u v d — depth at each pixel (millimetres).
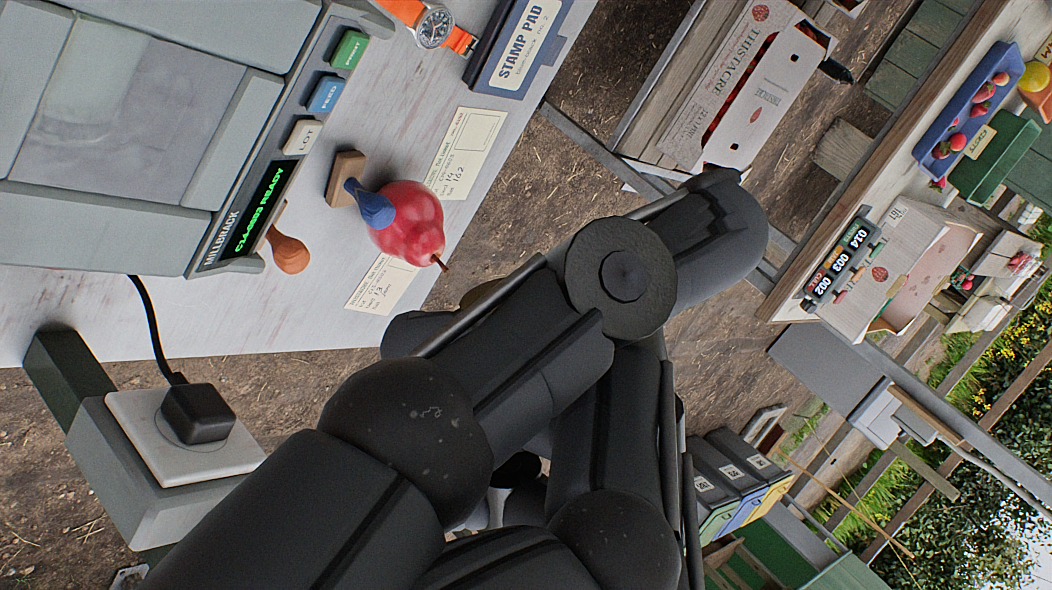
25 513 2145
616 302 103
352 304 979
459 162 951
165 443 613
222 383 2332
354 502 84
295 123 563
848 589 6494
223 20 475
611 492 96
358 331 1018
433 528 88
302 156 598
